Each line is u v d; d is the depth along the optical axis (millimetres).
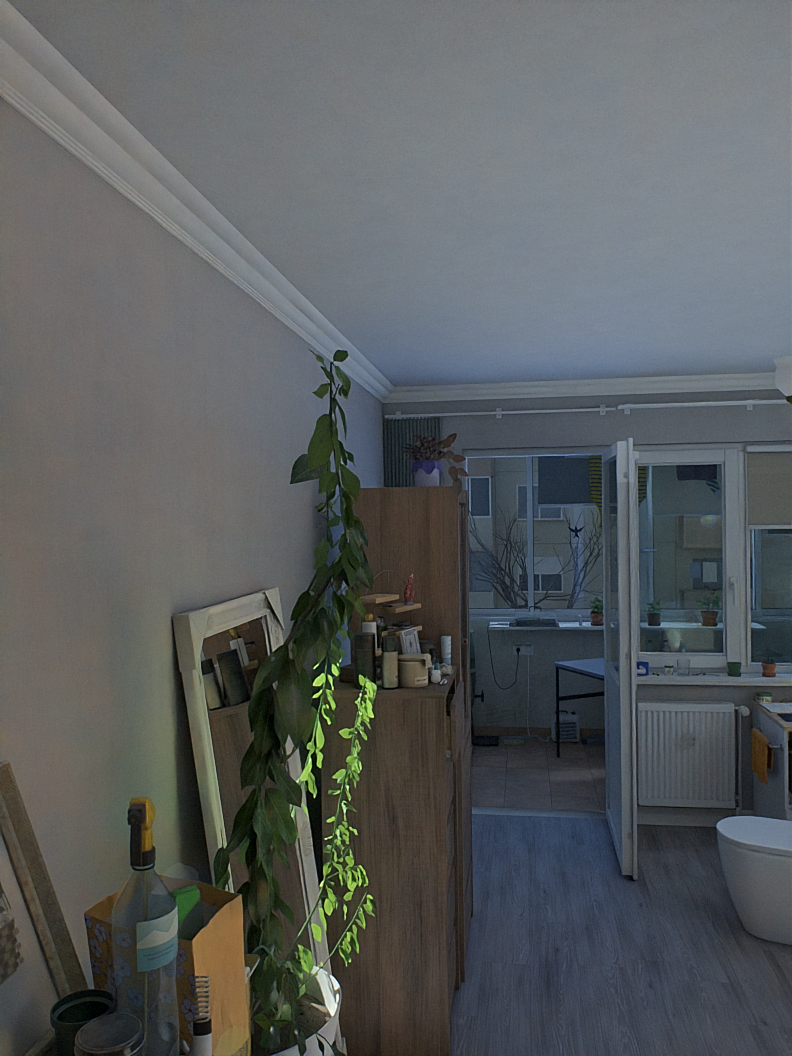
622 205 2183
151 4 1303
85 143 1634
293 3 1306
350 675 3024
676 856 4573
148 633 1938
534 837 4873
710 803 4910
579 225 2330
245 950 1851
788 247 2552
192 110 1642
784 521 4993
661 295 3093
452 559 3346
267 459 2860
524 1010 3173
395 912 2883
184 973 1297
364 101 1617
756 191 2102
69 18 1336
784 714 4573
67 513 1601
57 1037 1193
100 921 1343
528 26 1377
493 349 4050
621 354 4227
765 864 3606
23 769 1450
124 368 1838
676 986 3318
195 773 2202
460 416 5193
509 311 3300
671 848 4683
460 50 1445
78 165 1657
